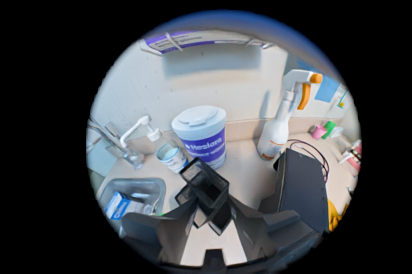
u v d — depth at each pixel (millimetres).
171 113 232
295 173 118
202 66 155
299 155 144
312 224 60
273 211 96
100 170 398
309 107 271
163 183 219
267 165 251
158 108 210
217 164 228
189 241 120
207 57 141
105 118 164
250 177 228
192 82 180
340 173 174
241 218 58
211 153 179
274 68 167
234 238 125
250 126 299
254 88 212
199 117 132
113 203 156
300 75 92
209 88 200
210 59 146
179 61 136
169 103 208
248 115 283
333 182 163
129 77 122
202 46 121
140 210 246
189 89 192
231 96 225
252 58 150
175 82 170
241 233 54
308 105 263
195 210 78
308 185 99
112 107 153
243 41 100
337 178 167
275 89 215
